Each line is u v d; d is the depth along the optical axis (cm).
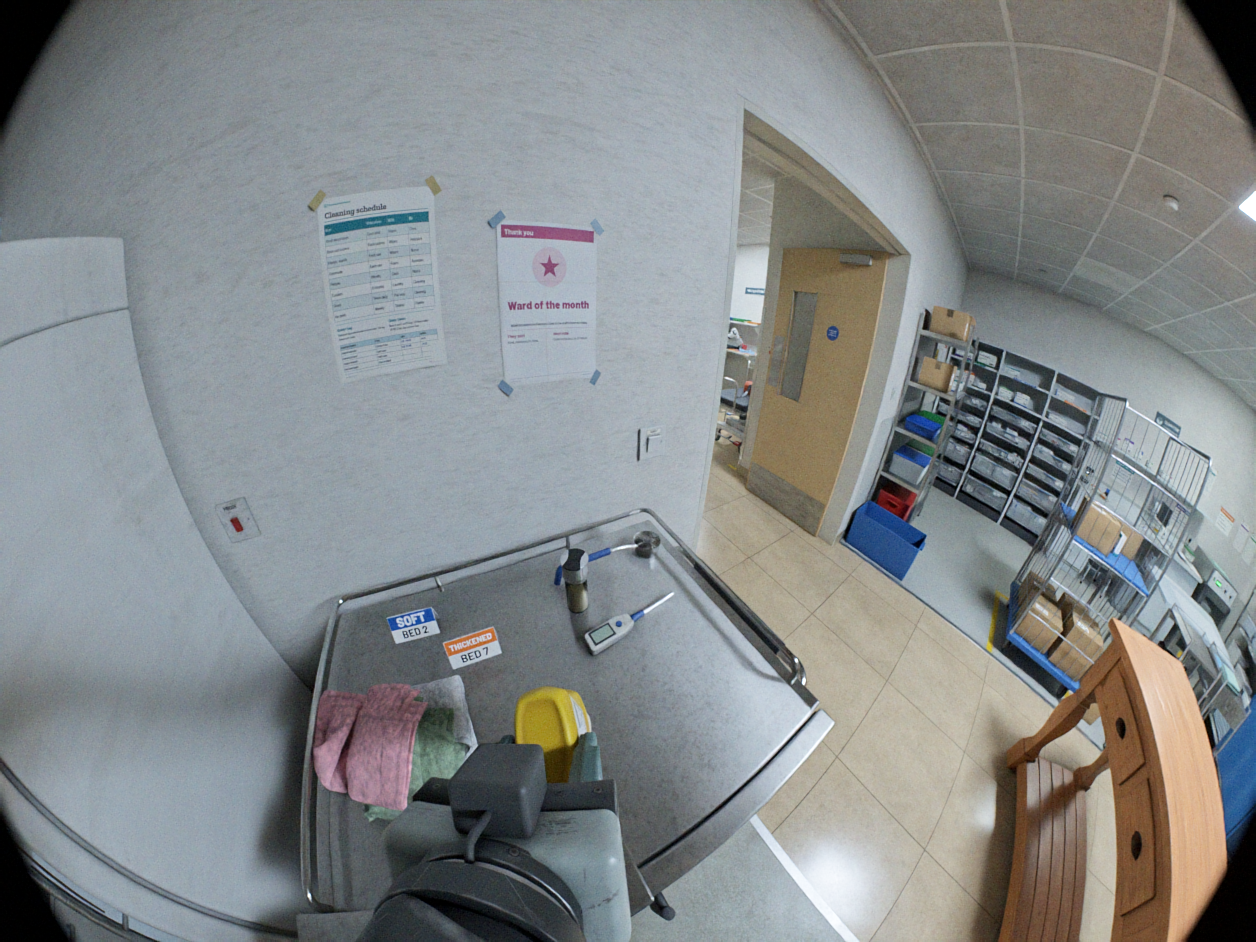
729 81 52.4
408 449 54.9
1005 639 128.7
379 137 30.9
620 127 48.9
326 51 17.8
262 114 17.0
